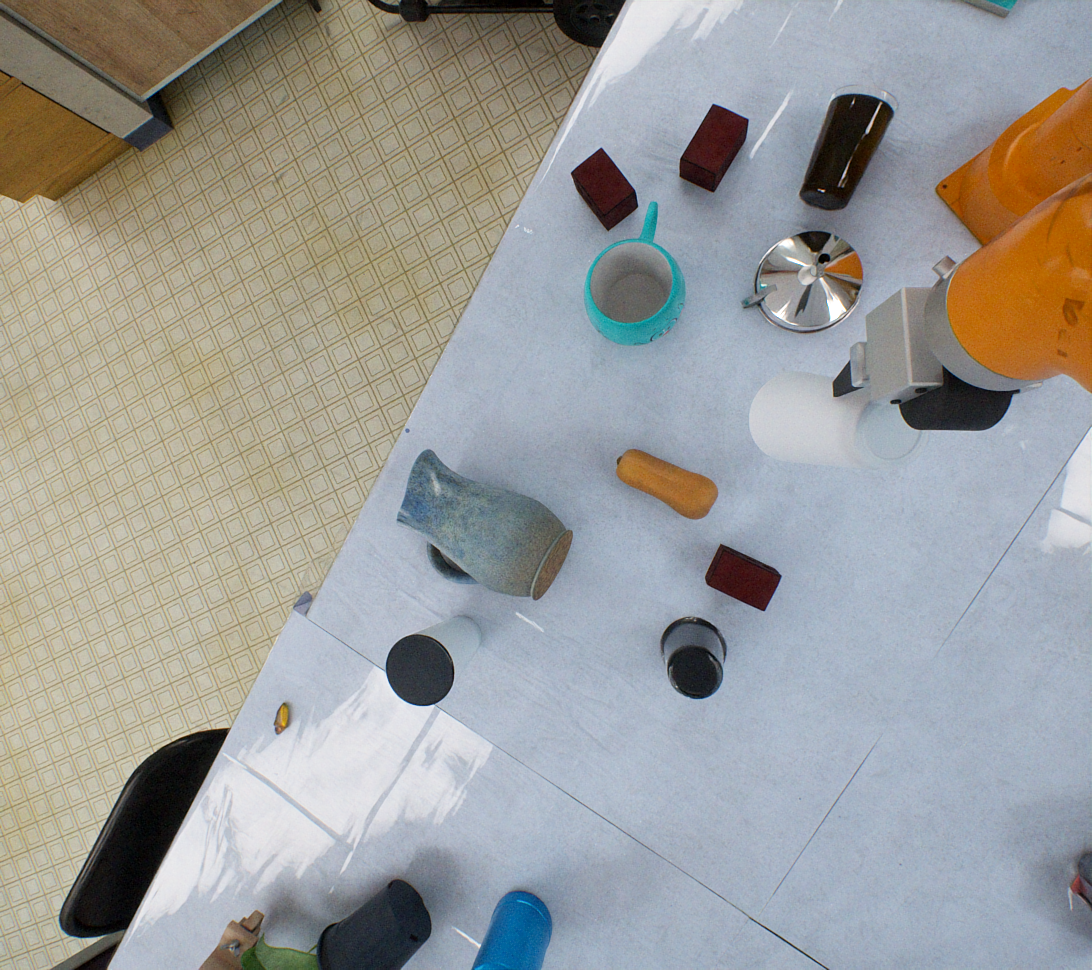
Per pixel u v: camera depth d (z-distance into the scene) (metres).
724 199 0.784
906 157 0.738
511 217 1.608
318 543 1.749
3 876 2.025
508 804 0.862
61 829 1.969
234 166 1.787
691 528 0.800
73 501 1.936
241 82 1.777
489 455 0.859
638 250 0.735
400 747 0.896
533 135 1.591
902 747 0.750
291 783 0.937
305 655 0.928
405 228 1.674
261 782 0.949
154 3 1.502
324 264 1.729
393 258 1.683
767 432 0.548
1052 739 0.715
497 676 0.862
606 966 0.835
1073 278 0.245
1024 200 0.645
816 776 0.772
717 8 0.782
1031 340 0.277
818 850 0.772
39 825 1.988
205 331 1.819
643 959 0.824
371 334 1.701
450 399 0.870
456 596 0.873
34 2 1.390
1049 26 0.703
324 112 1.721
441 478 0.783
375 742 0.905
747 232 0.779
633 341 0.745
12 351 1.979
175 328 1.841
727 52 0.780
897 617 0.748
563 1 1.399
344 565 0.911
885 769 0.754
